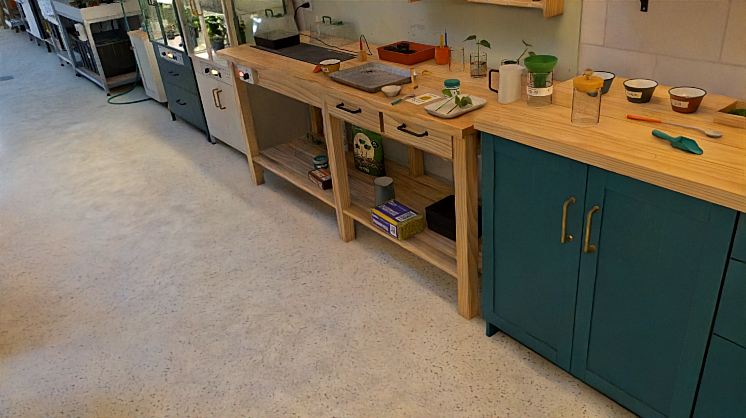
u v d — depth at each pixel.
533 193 1.835
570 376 2.116
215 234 3.274
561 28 2.248
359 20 3.243
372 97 2.376
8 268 3.151
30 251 3.294
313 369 2.266
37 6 8.170
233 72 3.434
